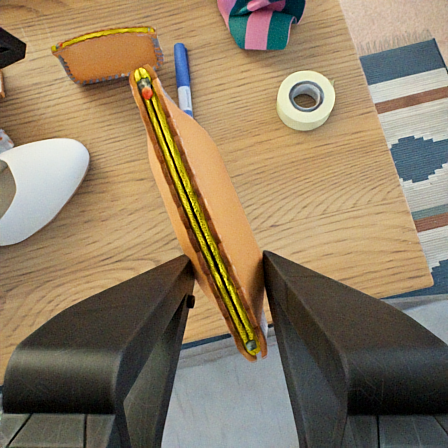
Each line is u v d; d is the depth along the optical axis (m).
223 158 0.416
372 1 1.295
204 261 0.118
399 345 0.072
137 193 0.413
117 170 0.419
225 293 0.121
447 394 0.068
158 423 0.101
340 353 0.071
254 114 0.424
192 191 0.121
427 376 0.068
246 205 0.405
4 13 0.464
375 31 1.273
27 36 0.456
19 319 0.392
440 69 1.231
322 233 0.396
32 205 0.379
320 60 0.434
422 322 0.546
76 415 0.070
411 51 1.248
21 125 0.434
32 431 0.067
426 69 1.233
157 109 0.125
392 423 0.067
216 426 0.531
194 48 0.443
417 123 1.199
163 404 0.106
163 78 0.438
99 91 0.438
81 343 0.074
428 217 1.141
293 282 0.108
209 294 0.131
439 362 0.069
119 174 0.418
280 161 0.413
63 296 0.395
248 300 0.123
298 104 0.424
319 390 0.105
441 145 1.182
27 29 0.458
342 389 0.070
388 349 0.071
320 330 0.081
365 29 1.276
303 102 0.425
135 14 0.456
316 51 0.436
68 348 0.073
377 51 1.259
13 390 0.070
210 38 0.445
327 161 0.410
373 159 0.409
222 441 0.527
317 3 0.448
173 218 0.134
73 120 0.432
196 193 0.119
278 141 0.417
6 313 0.394
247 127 0.422
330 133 0.416
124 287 0.104
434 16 1.274
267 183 0.408
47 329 0.079
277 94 0.428
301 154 0.413
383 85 1.229
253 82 0.432
